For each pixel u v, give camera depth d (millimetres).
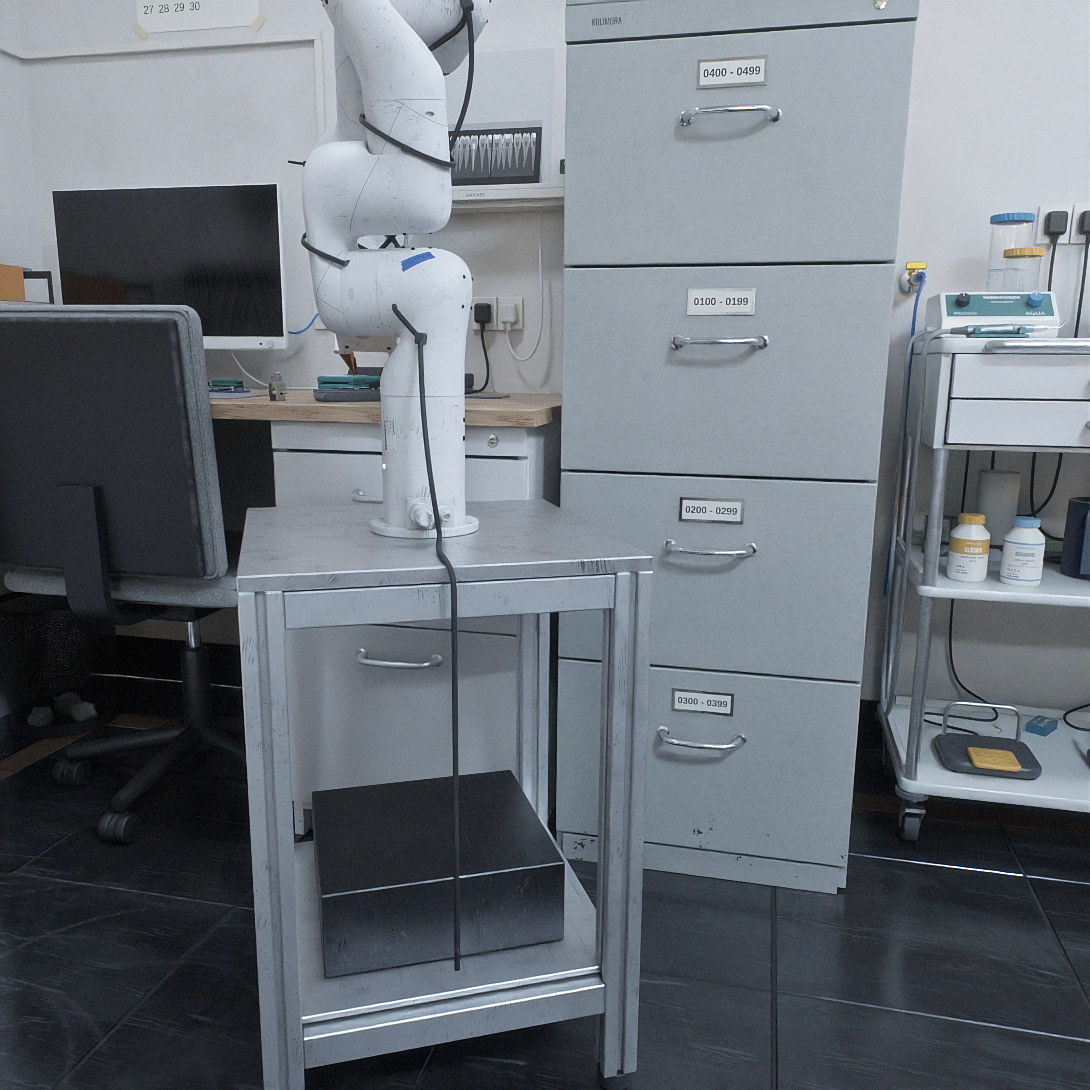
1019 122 1777
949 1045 1169
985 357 1433
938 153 1817
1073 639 1928
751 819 1499
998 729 1820
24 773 1899
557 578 946
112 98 2186
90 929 1386
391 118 947
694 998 1248
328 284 1023
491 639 1489
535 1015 1038
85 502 1482
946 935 1392
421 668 1485
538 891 1093
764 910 1449
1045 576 1607
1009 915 1444
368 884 1045
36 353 1444
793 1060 1140
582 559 948
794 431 1371
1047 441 1435
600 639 1500
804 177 1303
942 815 1761
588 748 1540
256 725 889
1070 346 1372
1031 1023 1210
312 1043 971
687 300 1368
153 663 2449
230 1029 1183
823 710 1439
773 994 1260
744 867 1522
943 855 1618
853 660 1414
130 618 1578
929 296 1868
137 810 1748
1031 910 1458
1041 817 1758
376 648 1539
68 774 1823
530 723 1376
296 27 2057
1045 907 1467
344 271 1023
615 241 1378
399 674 1539
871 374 1332
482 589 926
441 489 1057
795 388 1359
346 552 969
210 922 1405
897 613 1899
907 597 1988
